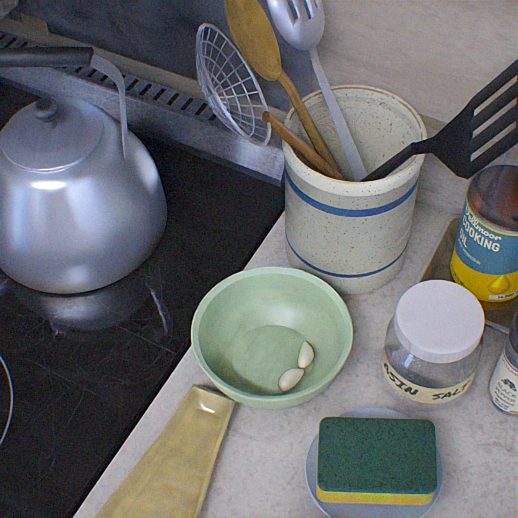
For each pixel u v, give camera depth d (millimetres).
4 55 746
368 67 855
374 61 845
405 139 813
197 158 983
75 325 856
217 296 817
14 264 859
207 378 818
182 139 982
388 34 812
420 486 697
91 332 850
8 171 812
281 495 748
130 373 823
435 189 907
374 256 821
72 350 839
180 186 959
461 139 702
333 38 849
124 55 1020
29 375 823
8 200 819
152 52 990
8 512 741
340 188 740
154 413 797
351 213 766
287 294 845
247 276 826
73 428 789
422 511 716
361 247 805
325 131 842
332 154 871
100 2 968
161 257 902
